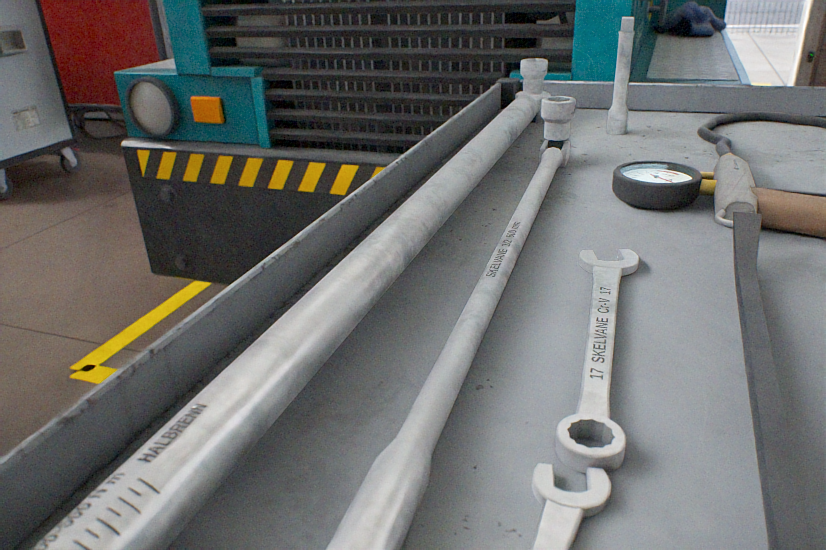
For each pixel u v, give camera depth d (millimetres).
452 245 486
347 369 345
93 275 2399
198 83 1532
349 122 1418
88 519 209
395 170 559
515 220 479
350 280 360
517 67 1631
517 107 730
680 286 414
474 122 778
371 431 299
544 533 236
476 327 347
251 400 271
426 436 271
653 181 542
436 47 1376
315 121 1447
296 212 1544
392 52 1314
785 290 404
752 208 476
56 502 261
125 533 210
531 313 391
